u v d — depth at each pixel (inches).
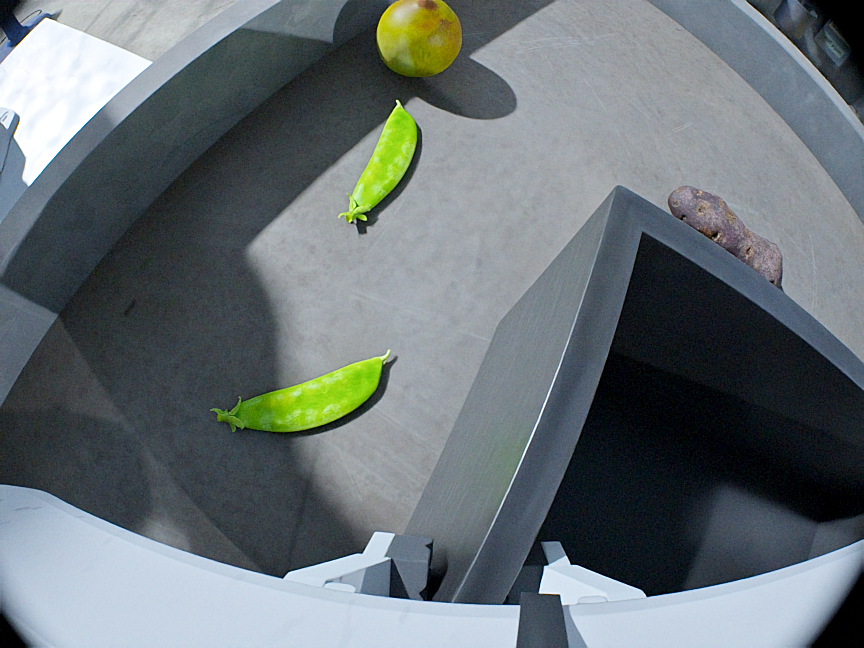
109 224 8.70
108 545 2.17
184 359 8.73
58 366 8.40
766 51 10.84
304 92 10.66
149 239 9.36
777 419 5.98
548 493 3.31
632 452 8.36
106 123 7.07
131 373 8.55
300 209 9.76
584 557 7.75
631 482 8.20
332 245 9.58
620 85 11.58
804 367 4.27
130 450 8.12
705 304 4.46
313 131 10.33
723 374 5.68
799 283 10.36
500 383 5.83
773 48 10.47
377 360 8.84
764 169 11.41
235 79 9.06
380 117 10.54
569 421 3.47
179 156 9.36
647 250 4.20
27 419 7.96
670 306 4.90
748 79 12.49
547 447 3.41
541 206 10.16
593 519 7.97
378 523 8.19
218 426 8.44
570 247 5.15
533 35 11.86
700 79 12.23
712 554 7.80
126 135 7.47
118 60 12.32
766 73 11.57
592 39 12.10
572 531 7.89
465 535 3.77
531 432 3.46
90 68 12.23
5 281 6.50
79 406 8.23
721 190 10.88
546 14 12.27
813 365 4.11
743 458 8.42
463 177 10.22
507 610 2.18
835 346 3.87
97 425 8.17
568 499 8.06
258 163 10.02
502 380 5.79
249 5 8.09
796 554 7.76
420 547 3.82
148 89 7.32
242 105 9.96
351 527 8.13
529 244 9.88
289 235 9.58
